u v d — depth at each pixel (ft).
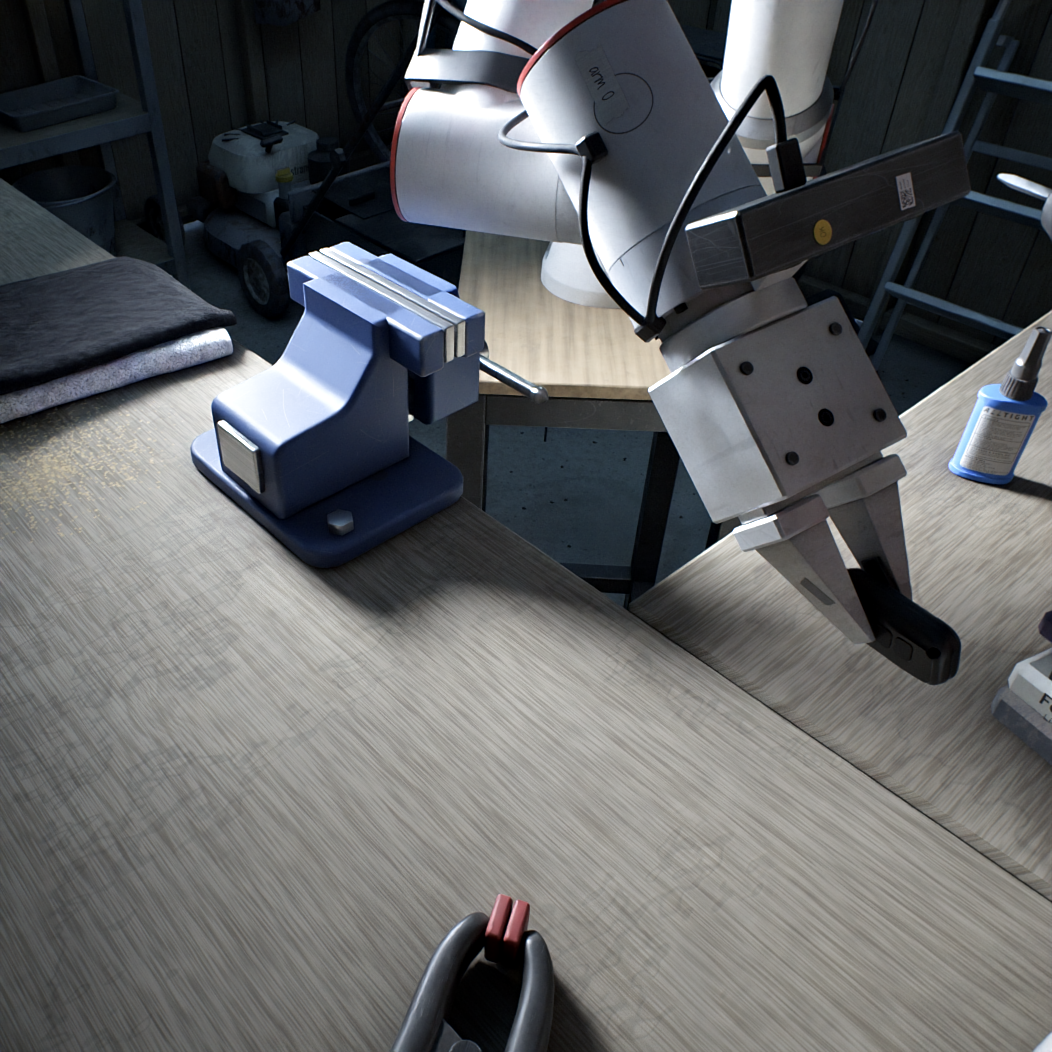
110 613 1.916
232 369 2.620
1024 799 1.549
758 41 2.761
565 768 1.613
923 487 2.165
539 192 1.827
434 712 1.709
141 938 1.404
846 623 1.474
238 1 9.823
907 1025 1.290
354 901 1.441
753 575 1.960
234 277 9.721
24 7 8.596
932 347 8.224
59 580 1.992
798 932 1.390
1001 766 1.598
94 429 2.413
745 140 3.015
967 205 7.087
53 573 2.009
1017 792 1.560
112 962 1.378
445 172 1.874
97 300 2.737
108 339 2.533
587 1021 1.303
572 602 1.912
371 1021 1.309
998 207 6.808
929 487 2.165
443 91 1.914
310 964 1.370
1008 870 1.470
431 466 2.186
